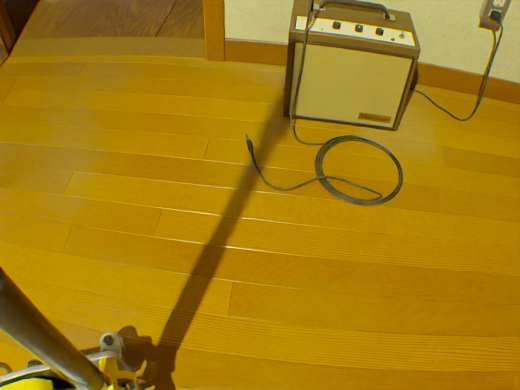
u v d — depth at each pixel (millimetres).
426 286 939
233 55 1397
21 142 1185
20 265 937
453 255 989
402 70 1045
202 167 1134
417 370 820
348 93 1132
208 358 834
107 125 1226
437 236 1021
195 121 1238
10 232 992
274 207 1063
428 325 881
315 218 1046
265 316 894
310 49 1039
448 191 1108
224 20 1305
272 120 1247
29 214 1028
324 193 1092
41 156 1150
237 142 1191
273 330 875
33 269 933
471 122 1285
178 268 956
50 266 941
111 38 1519
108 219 1028
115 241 991
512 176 1151
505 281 943
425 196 1096
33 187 1081
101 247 980
